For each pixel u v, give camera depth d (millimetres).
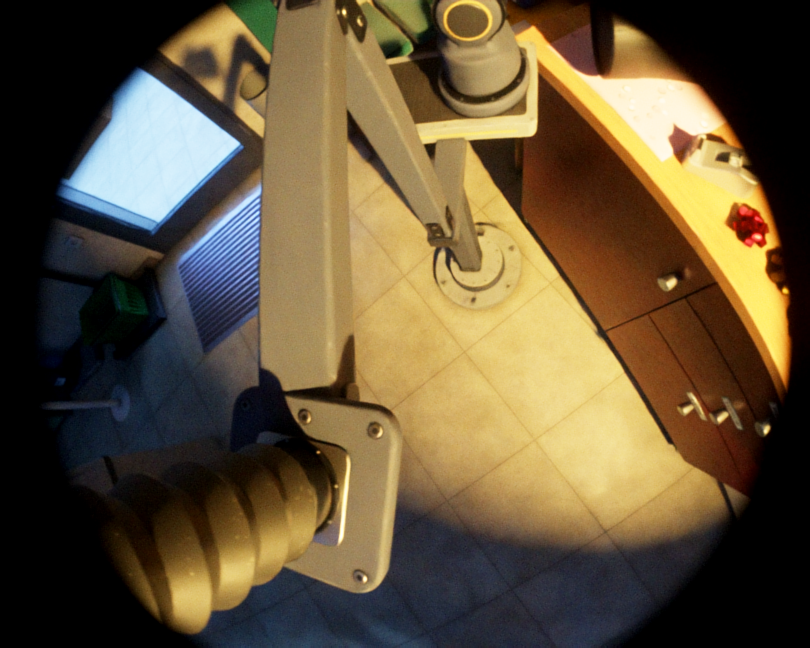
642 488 1154
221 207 1940
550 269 1341
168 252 2055
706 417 731
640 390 1195
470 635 1275
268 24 1153
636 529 1142
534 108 429
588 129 565
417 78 488
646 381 1025
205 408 1817
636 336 914
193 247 1980
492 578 1280
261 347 114
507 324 1371
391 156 288
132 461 1282
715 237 422
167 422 1907
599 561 1167
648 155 460
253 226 1833
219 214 1939
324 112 123
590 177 665
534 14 949
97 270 1837
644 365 970
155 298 1992
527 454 1296
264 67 1342
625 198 591
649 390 1040
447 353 1434
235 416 115
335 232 122
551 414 1285
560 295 1319
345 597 1458
